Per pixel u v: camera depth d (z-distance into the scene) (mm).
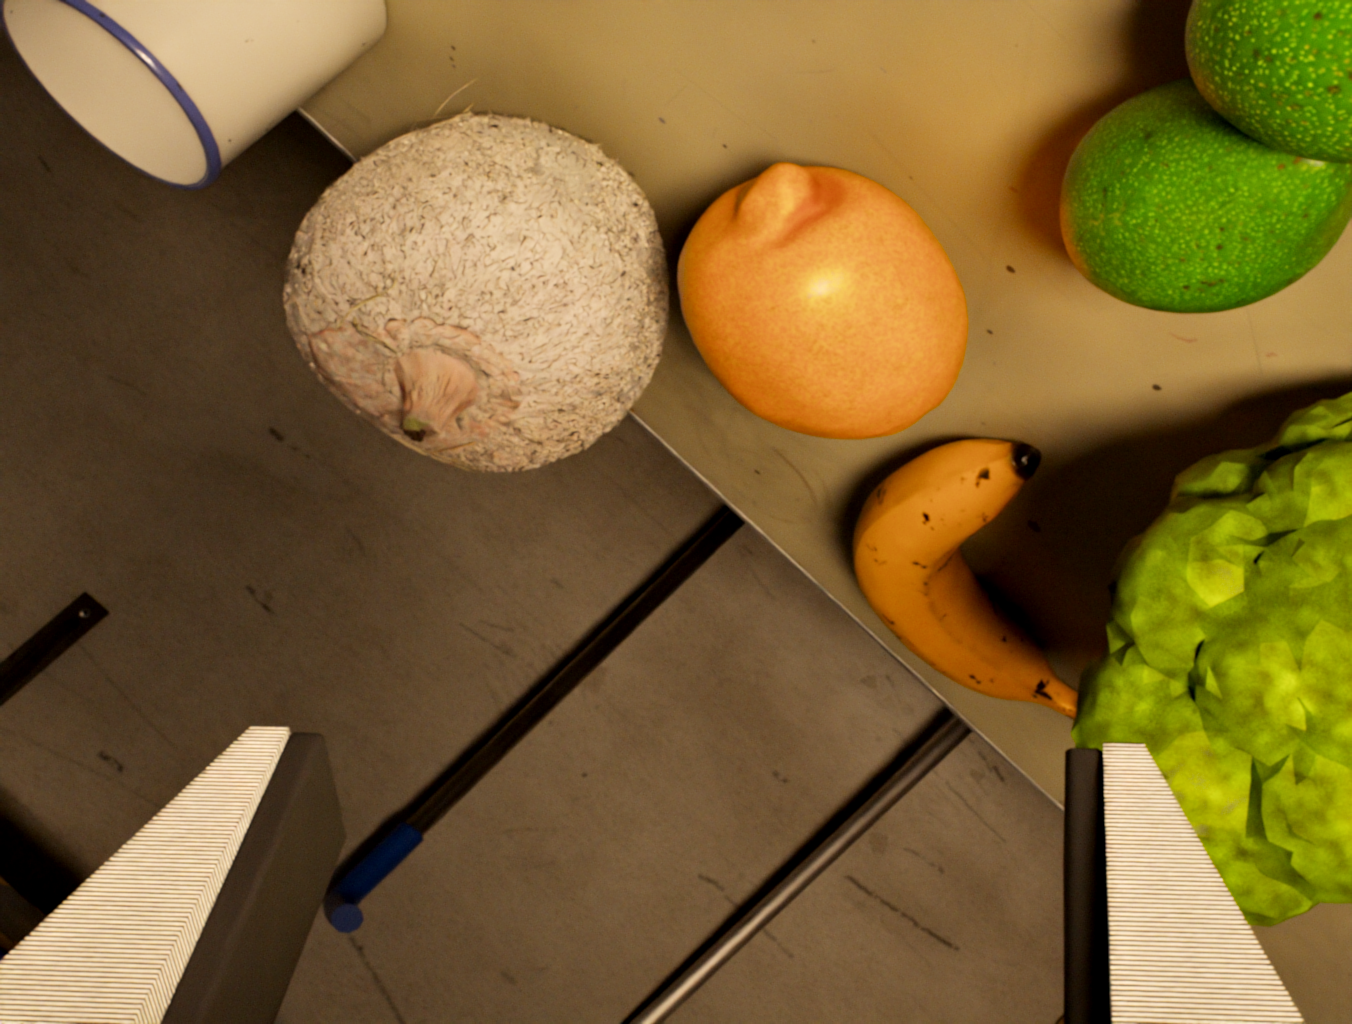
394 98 823
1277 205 499
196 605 2171
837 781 2383
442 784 2230
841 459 827
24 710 2099
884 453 803
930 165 650
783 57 654
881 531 766
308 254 733
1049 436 725
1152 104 522
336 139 879
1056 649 839
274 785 134
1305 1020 966
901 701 2425
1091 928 120
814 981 2338
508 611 2283
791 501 880
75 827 2099
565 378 728
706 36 669
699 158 725
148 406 2185
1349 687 516
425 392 720
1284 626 524
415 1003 2186
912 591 794
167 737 2142
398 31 782
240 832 130
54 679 2113
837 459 829
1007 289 675
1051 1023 2428
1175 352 648
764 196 640
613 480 2346
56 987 117
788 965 2331
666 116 718
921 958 2386
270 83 746
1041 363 695
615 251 725
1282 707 522
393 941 2188
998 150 625
